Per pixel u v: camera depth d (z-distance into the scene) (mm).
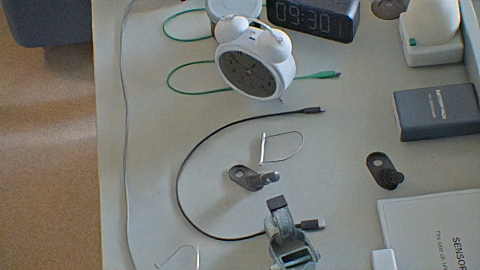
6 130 2888
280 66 1859
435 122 1862
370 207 1821
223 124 1925
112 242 1812
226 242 1801
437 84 1947
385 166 1853
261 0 1972
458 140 1882
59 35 2894
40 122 2896
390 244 1770
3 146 2862
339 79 1964
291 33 2025
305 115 1926
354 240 1790
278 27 2034
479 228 1777
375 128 1904
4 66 3002
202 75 1985
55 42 2913
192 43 2025
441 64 1970
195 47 2020
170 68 1997
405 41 1955
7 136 2878
